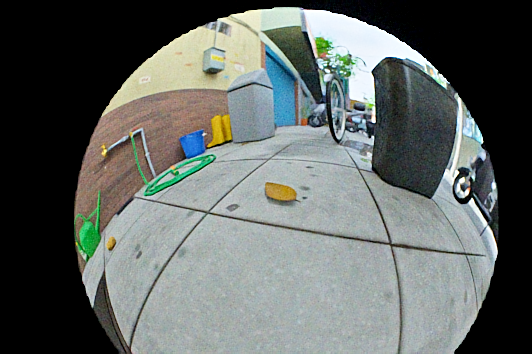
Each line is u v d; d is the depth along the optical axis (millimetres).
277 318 122
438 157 192
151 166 655
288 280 159
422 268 137
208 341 90
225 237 217
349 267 166
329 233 219
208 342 88
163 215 279
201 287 145
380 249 182
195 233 225
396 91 143
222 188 358
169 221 256
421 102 106
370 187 345
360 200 288
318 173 408
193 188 388
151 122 458
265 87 796
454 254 124
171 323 92
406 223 222
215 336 97
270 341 100
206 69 559
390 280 139
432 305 80
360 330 99
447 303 62
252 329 111
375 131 380
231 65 847
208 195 334
